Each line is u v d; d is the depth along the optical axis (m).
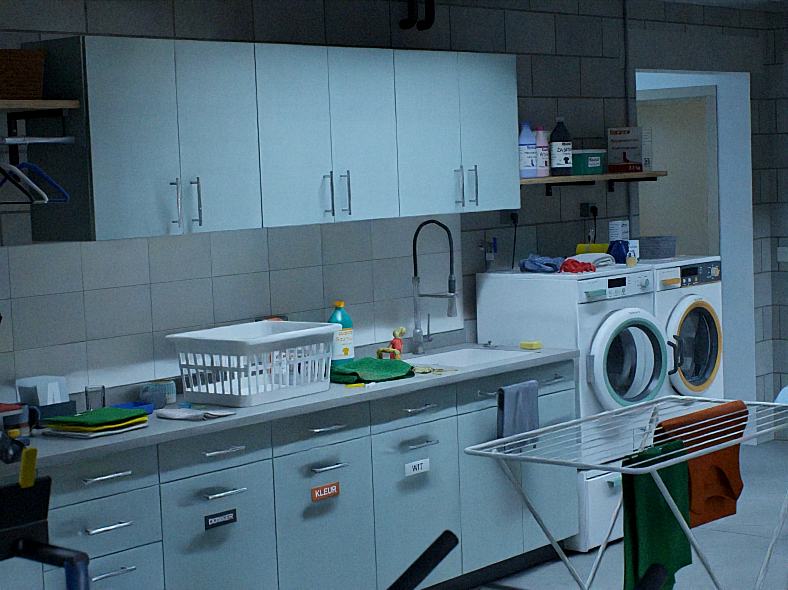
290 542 5.441
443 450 6.058
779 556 6.662
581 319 6.740
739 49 8.891
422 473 5.967
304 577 5.498
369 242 6.589
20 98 4.965
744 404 4.719
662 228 9.933
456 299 7.035
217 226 5.489
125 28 5.593
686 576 6.405
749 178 9.055
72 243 5.438
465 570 6.181
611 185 7.920
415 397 5.923
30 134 5.267
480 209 6.603
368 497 5.739
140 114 5.217
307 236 6.309
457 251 7.031
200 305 5.889
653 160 9.916
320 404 5.492
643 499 4.005
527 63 7.395
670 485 4.104
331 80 5.901
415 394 5.923
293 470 5.443
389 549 5.835
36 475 4.634
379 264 6.639
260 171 5.639
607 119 7.914
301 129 5.788
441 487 6.055
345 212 5.979
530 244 7.452
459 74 6.473
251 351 5.388
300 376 5.609
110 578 4.852
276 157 5.696
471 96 6.536
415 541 5.946
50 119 5.189
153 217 5.271
